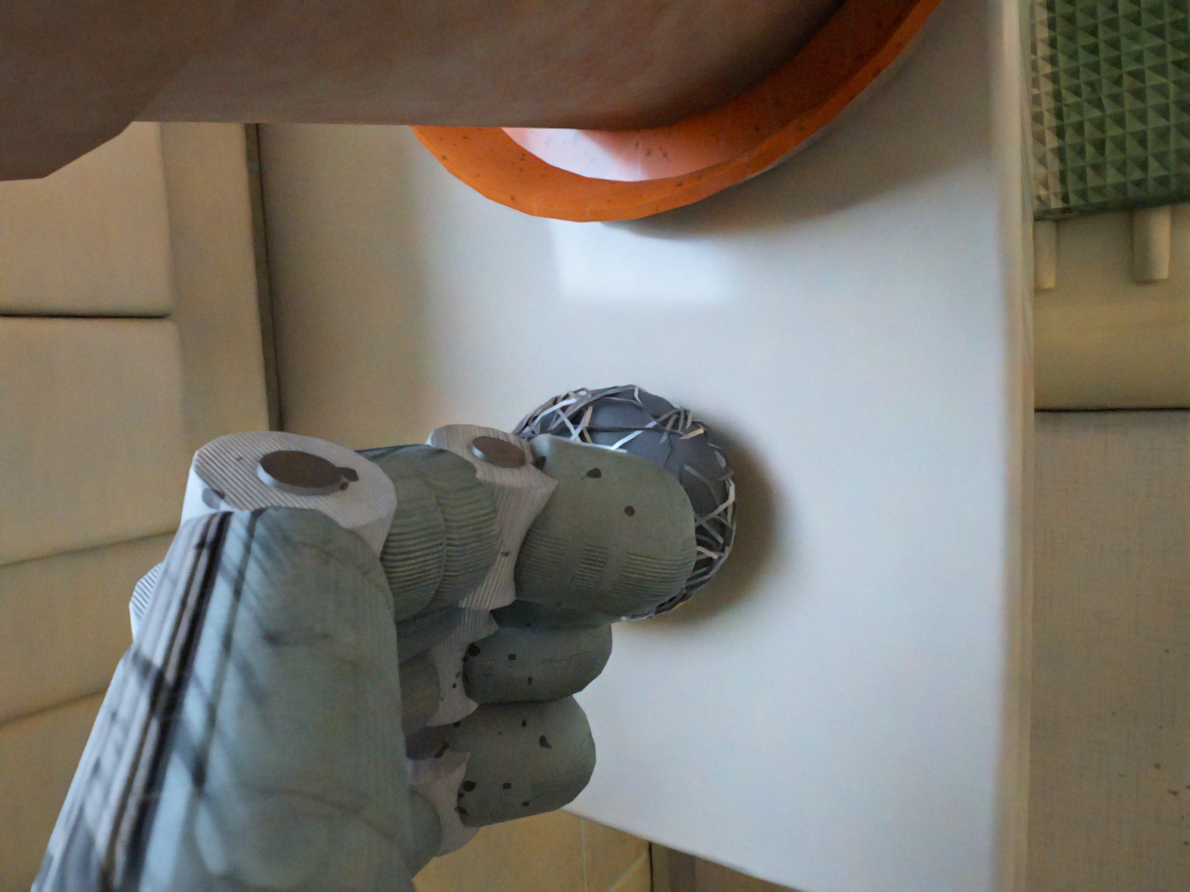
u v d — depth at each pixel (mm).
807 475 146
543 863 357
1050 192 303
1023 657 136
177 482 190
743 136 141
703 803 168
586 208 143
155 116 81
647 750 175
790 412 147
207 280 214
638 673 174
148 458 185
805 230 142
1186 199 282
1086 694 327
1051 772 338
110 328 178
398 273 203
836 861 152
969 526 131
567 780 106
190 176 210
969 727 135
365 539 53
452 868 309
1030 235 134
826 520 145
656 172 152
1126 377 295
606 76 105
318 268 222
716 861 168
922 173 129
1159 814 315
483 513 64
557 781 105
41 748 177
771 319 147
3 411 160
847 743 148
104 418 177
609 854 401
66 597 187
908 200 131
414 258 199
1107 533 316
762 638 156
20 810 174
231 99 77
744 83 134
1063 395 310
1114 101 284
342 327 219
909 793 142
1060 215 306
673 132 149
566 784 106
